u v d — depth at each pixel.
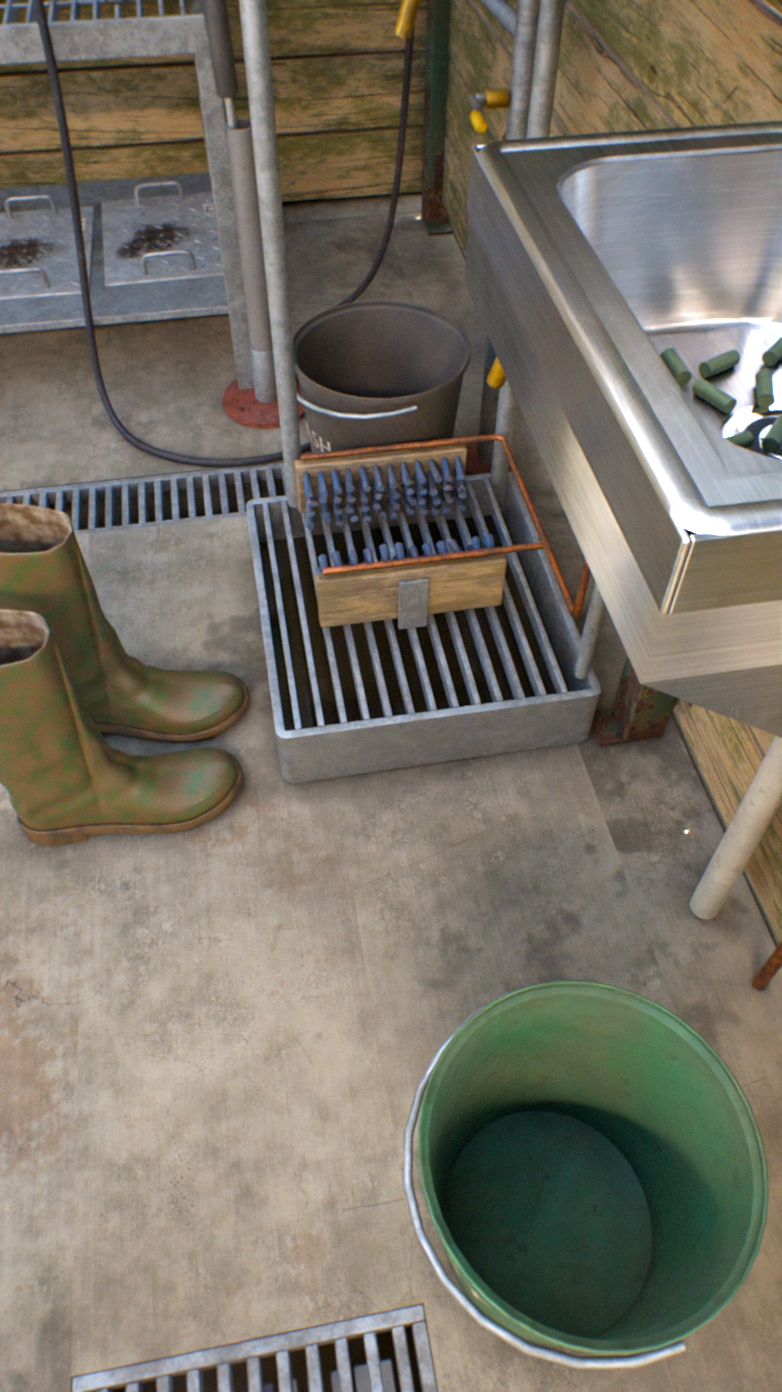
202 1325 0.958
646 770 1.374
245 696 1.417
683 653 0.480
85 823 1.273
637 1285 0.979
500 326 0.657
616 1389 0.928
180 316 1.787
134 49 1.454
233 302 1.782
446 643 1.481
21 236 1.937
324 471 1.465
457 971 1.187
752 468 0.445
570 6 1.402
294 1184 1.037
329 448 1.568
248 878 1.264
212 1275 0.984
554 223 0.590
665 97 1.146
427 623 1.420
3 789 1.347
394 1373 1.062
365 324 1.644
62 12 1.956
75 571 1.178
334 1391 1.052
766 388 0.675
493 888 1.257
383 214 2.409
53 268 1.859
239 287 1.762
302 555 1.600
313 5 2.023
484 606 1.393
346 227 2.365
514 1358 0.942
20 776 1.163
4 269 1.778
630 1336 0.784
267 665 1.346
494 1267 0.988
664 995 1.169
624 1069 0.960
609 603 0.521
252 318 1.761
